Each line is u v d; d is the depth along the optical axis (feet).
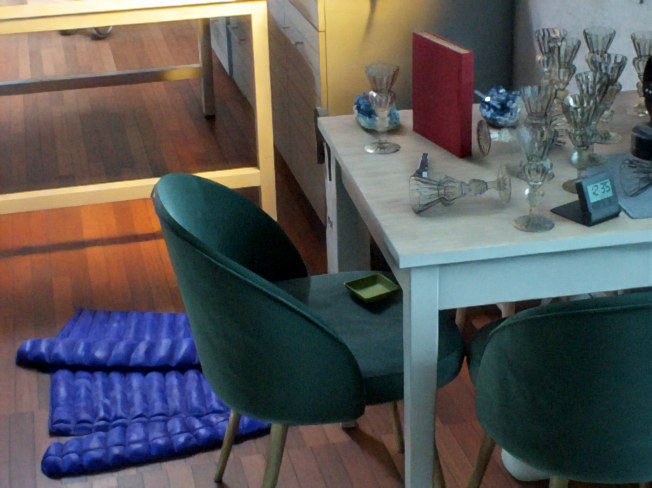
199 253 7.010
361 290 8.379
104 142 16.033
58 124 16.750
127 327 11.274
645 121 8.580
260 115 12.600
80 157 15.540
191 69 16.436
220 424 9.632
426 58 8.161
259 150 12.741
